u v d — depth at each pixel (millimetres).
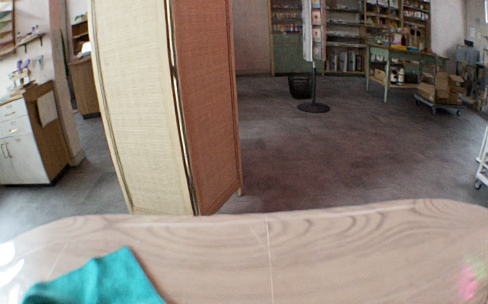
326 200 1603
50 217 1481
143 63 988
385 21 4717
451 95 2845
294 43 4668
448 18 4577
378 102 3417
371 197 1585
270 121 2841
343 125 2673
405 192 1588
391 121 2758
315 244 324
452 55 5046
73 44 4365
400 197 1548
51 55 1679
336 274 277
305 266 294
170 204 1308
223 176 1465
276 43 4645
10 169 1676
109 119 1164
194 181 1215
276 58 4774
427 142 2244
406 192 1586
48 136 1774
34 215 1483
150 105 1070
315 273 282
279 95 3757
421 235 307
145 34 926
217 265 303
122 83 1055
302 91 3548
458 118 2887
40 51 1641
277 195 1685
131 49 970
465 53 4396
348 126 2646
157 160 1196
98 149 2467
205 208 1351
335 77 4907
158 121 1097
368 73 3818
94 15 923
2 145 1563
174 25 900
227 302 255
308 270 288
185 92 1047
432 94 2922
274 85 4329
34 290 190
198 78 1116
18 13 1412
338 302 241
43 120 1624
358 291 250
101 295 242
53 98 1756
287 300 253
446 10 4479
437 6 4462
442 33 4791
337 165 1967
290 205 1587
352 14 4726
